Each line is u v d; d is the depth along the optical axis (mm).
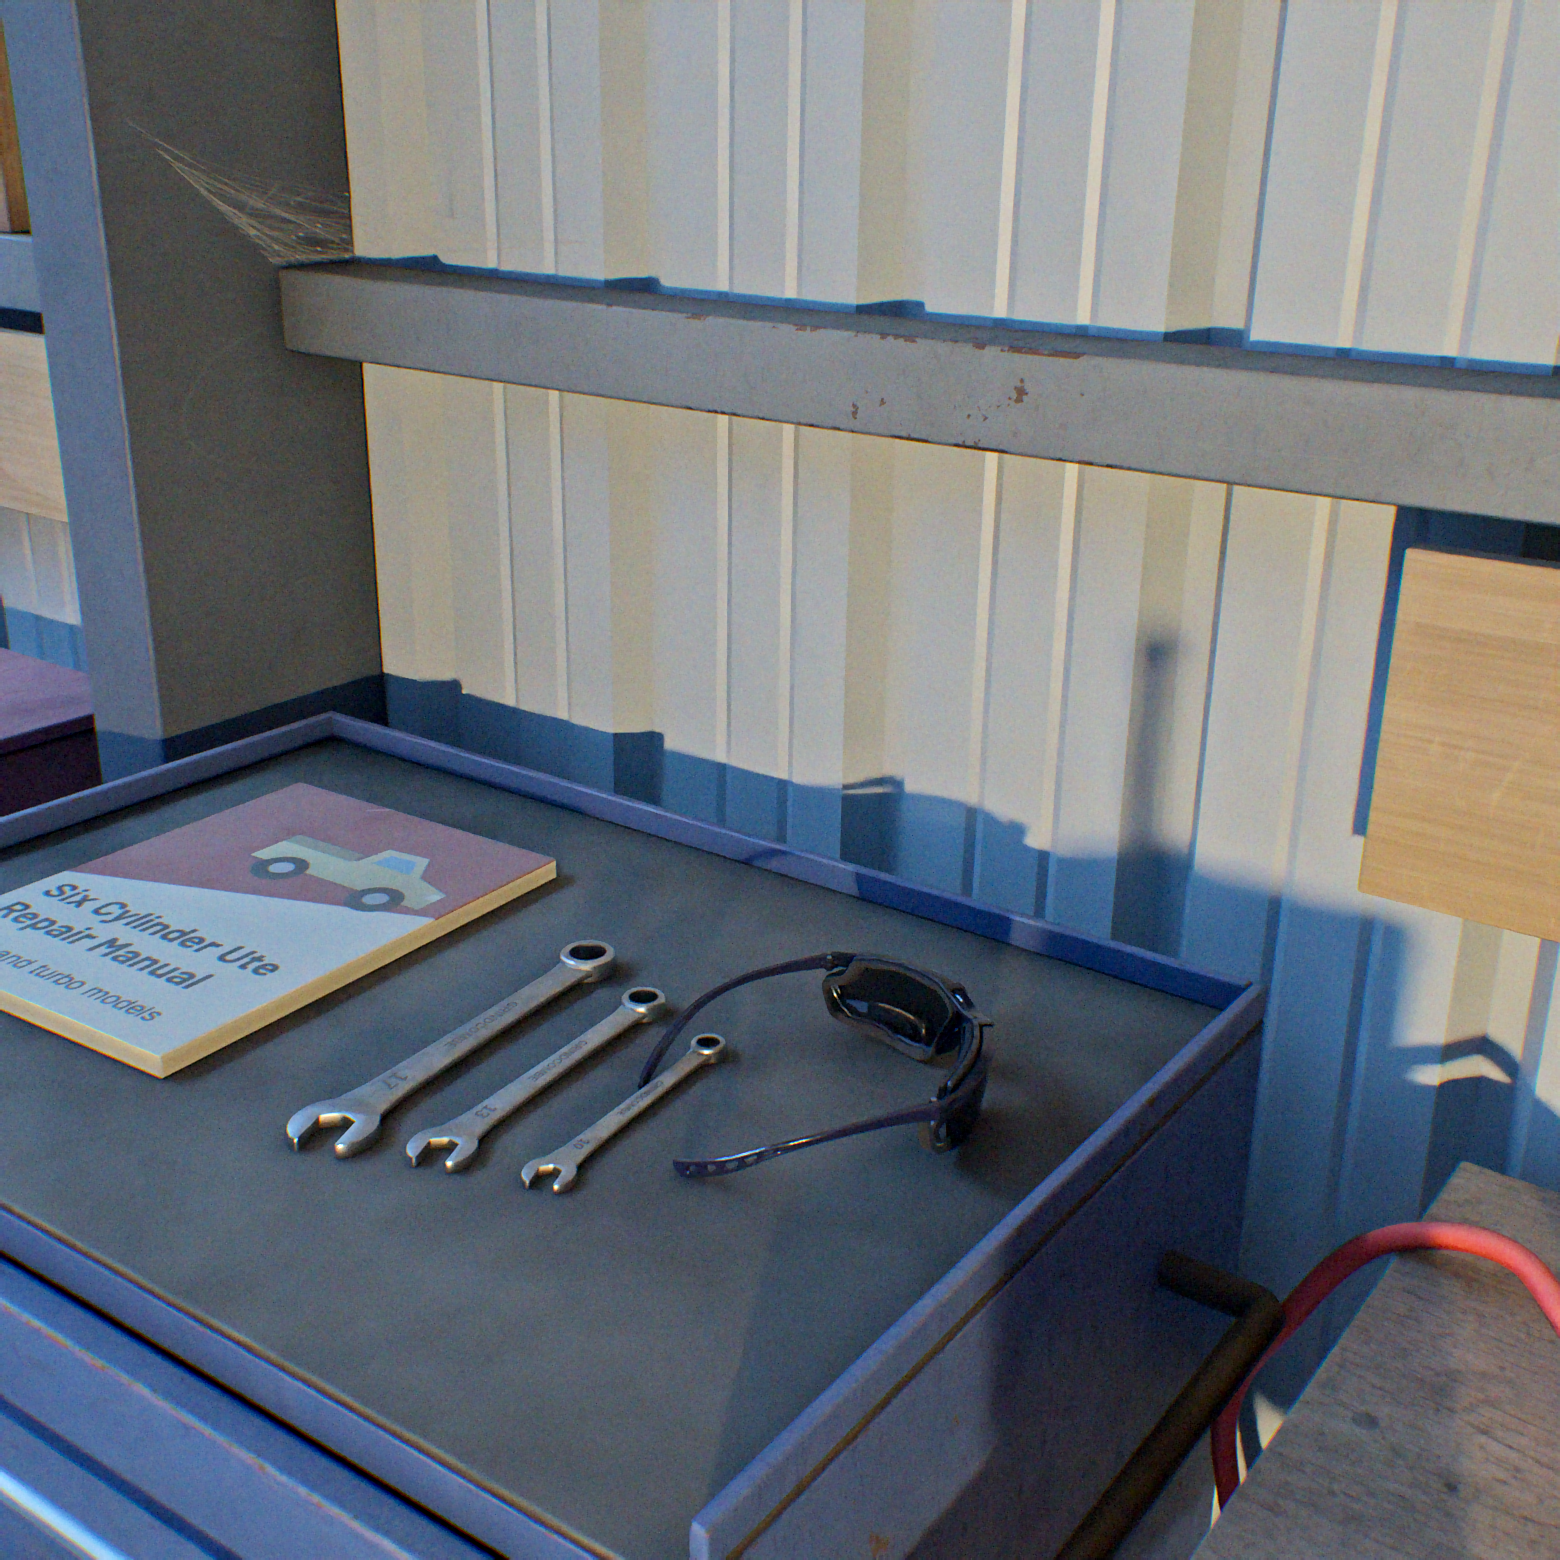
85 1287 730
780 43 1039
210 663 1250
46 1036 878
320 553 1307
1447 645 829
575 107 1135
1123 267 956
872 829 1179
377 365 1299
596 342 1085
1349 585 931
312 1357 663
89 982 903
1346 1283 1044
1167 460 895
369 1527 621
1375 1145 1009
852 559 1108
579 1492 602
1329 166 883
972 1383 706
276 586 1282
